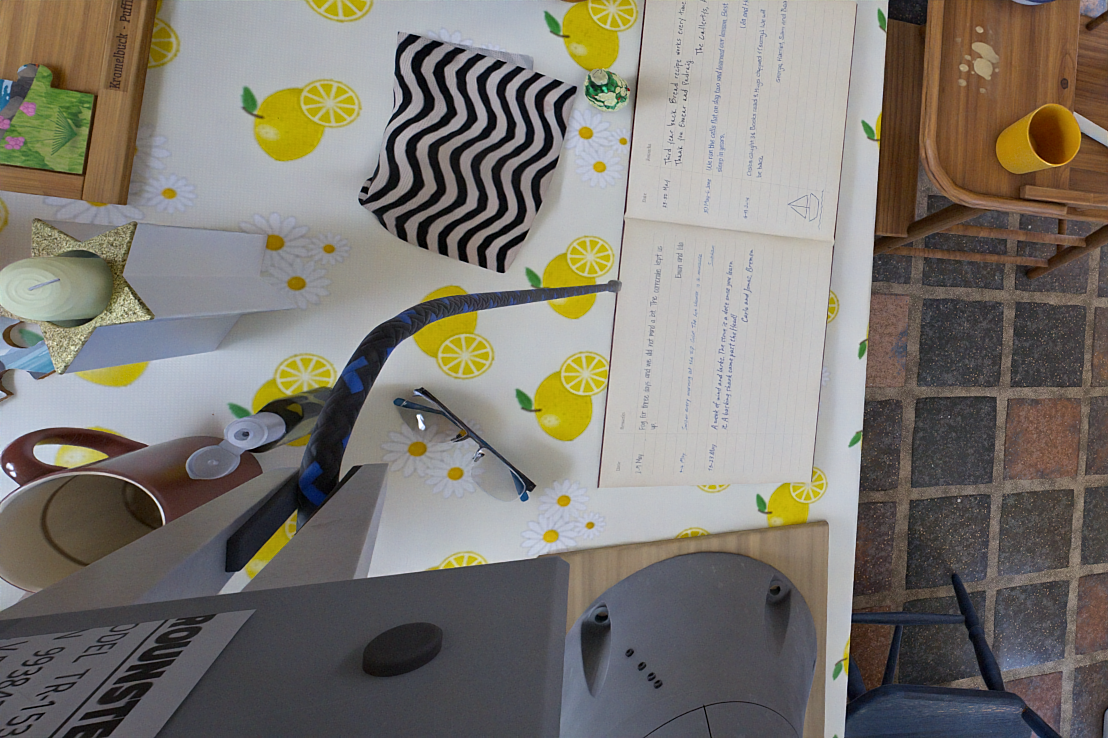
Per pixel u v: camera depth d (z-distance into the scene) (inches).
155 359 16.25
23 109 16.40
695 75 22.54
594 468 22.08
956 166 27.42
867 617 49.95
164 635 2.29
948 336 59.45
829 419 25.22
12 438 16.77
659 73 22.09
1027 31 28.53
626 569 22.08
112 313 13.98
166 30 17.62
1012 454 62.52
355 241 19.37
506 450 21.06
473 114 20.30
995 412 61.64
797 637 22.29
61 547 15.51
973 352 60.51
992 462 61.69
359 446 19.57
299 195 18.83
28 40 16.53
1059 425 64.51
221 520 4.25
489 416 20.84
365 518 4.52
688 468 22.90
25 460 14.59
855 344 25.51
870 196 25.56
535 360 21.28
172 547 3.87
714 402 23.16
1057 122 26.69
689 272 22.69
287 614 2.50
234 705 2.07
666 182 22.30
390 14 19.49
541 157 21.04
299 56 18.71
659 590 21.09
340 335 19.30
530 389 21.25
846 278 25.29
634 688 17.58
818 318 24.52
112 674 2.10
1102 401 66.47
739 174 23.23
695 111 22.58
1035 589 64.07
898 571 58.40
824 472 25.21
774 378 23.96
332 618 2.51
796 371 24.27
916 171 44.53
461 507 20.63
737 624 20.32
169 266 15.36
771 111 23.58
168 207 17.76
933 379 59.01
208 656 2.23
